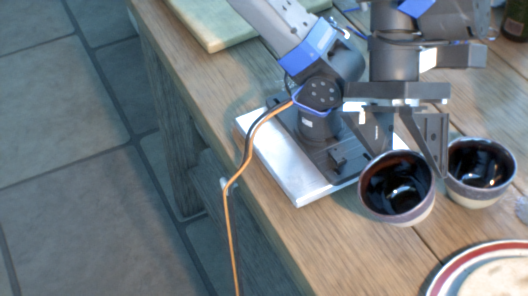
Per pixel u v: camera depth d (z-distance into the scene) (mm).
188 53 1131
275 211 896
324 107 874
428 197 770
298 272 848
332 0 1217
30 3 2642
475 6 705
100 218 1902
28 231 1882
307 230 873
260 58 1114
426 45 720
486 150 883
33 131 2154
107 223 1889
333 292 809
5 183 2008
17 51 2446
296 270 853
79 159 2064
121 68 2349
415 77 766
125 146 2097
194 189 1742
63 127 2160
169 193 1954
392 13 754
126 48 2424
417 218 789
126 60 2378
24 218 1914
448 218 877
